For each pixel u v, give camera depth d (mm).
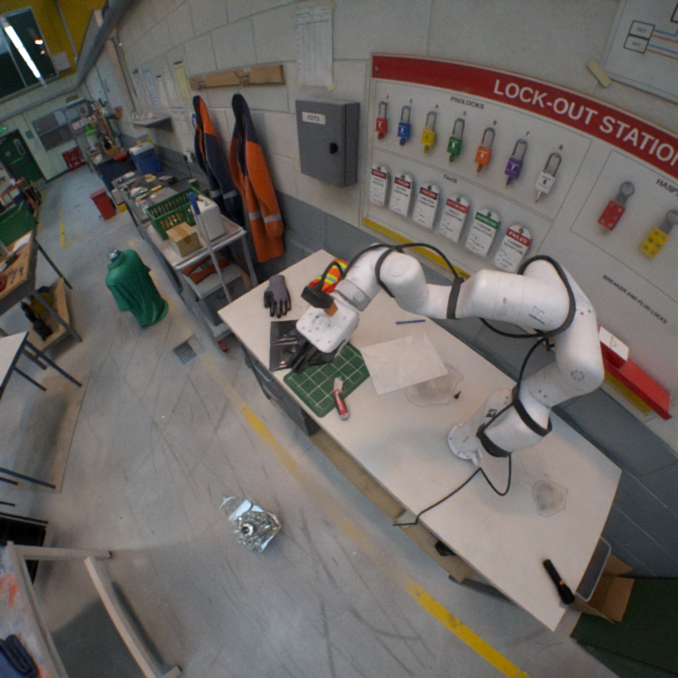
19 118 4733
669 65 217
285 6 669
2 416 1773
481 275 427
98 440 1729
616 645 664
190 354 2192
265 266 2282
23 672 381
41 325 1986
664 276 427
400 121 734
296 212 1492
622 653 609
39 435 1701
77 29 4271
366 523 1476
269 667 989
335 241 1400
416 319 1194
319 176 1057
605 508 681
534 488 761
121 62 2351
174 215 1637
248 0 721
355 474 1456
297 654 1039
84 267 3073
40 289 2363
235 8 784
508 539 679
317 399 982
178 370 2104
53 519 1343
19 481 1453
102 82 3045
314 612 1182
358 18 574
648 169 350
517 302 392
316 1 596
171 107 1793
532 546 655
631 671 568
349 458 1509
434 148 719
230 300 1598
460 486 785
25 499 1386
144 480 1588
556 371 454
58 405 1876
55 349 2248
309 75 836
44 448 1641
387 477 822
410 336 1139
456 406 954
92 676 805
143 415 1868
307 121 903
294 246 1735
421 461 847
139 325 2400
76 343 2288
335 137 869
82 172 6440
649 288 470
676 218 350
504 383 1000
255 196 1494
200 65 1206
